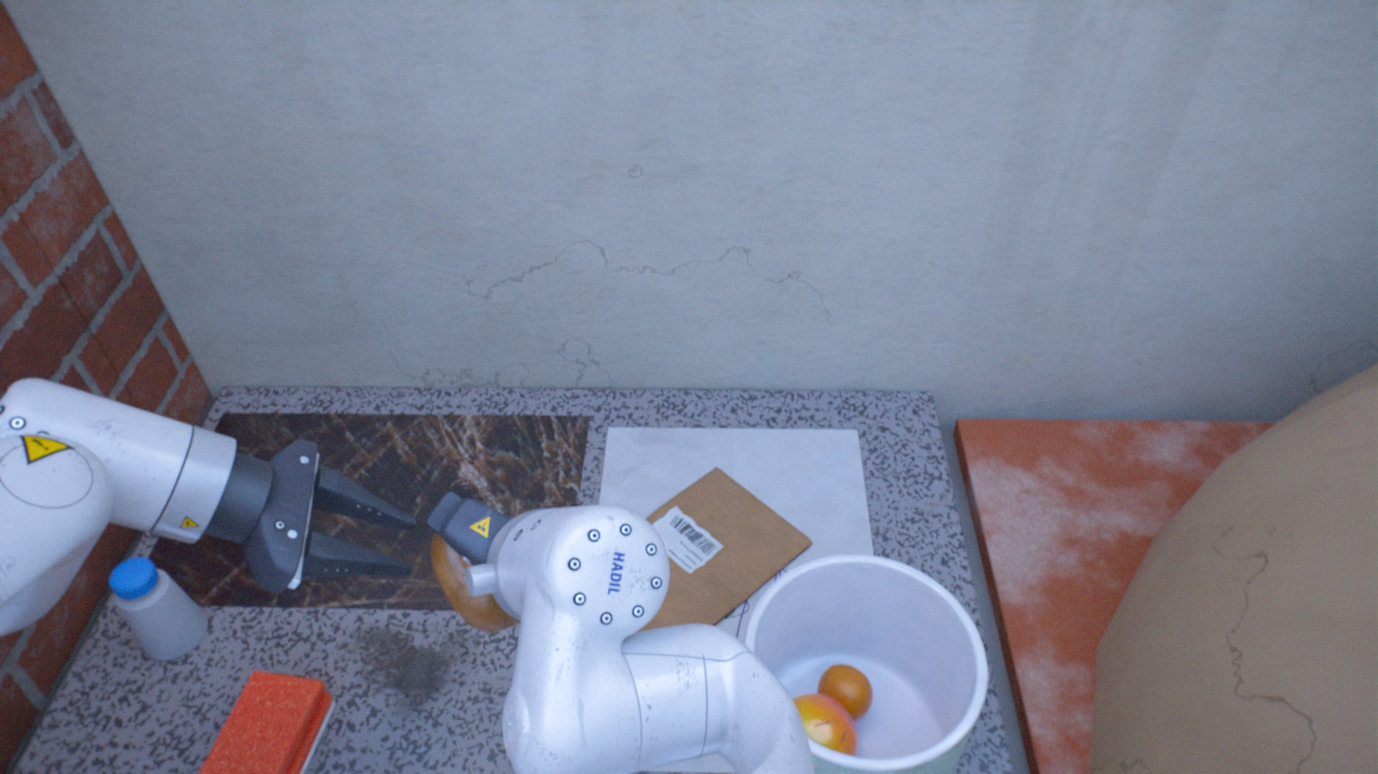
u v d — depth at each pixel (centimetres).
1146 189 97.9
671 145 96.2
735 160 97.1
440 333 115.3
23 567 48.0
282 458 68.6
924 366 116.5
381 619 97.2
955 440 119.9
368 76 91.9
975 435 117.3
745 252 105.3
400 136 96.4
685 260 106.3
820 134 94.7
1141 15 85.2
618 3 86.1
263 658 94.3
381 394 120.5
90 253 99.7
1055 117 92.5
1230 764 68.8
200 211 103.7
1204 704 72.5
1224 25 85.6
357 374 120.7
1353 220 99.7
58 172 94.9
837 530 103.9
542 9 86.7
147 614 89.9
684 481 109.2
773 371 118.0
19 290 89.8
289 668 93.5
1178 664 77.5
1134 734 80.7
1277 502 77.5
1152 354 113.9
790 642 88.2
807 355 115.9
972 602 97.1
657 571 52.5
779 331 113.3
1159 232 101.5
